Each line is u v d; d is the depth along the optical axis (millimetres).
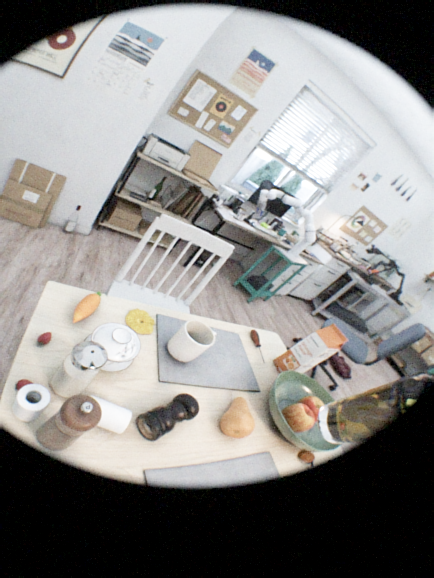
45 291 548
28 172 1655
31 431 297
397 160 2889
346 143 2698
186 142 2378
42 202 1761
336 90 2253
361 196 3156
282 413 538
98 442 336
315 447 479
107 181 1865
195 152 2397
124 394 435
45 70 1312
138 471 317
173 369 538
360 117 2468
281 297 3160
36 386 309
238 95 2161
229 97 2166
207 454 398
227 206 2785
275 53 1972
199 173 2478
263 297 2875
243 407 484
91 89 1459
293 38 1890
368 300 4014
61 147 1650
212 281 2568
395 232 3726
